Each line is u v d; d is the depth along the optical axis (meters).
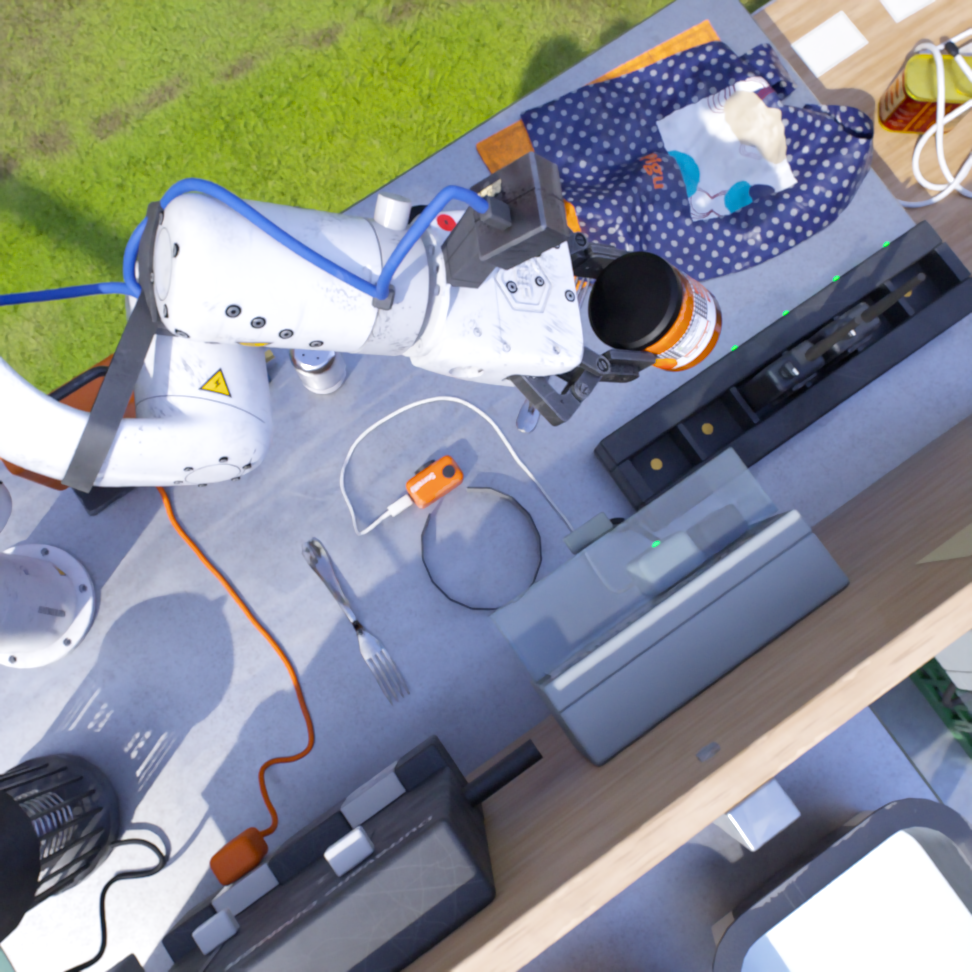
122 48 1.982
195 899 0.923
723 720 0.520
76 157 1.943
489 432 1.001
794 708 0.459
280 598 0.969
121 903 0.921
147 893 0.923
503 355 0.538
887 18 1.221
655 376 1.016
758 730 0.463
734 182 1.042
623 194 1.000
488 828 0.654
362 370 1.008
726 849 0.906
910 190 1.186
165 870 0.926
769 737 0.451
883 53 1.213
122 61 1.977
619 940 0.891
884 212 1.052
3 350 1.877
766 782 0.449
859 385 0.969
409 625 0.968
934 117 1.156
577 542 0.737
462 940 0.462
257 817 0.936
